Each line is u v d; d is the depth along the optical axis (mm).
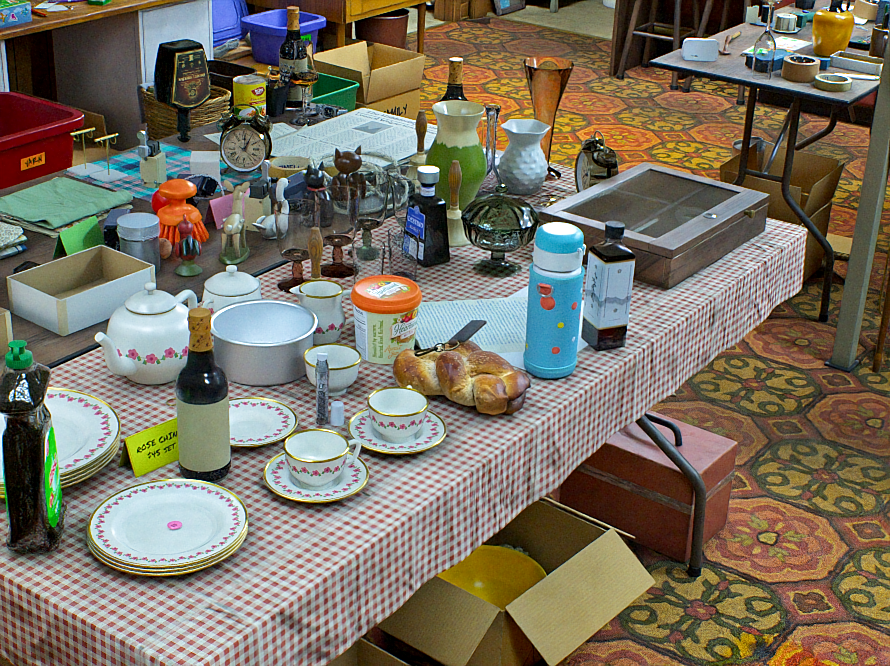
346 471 1963
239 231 2639
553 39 7344
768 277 2794
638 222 2876
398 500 1931
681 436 3149
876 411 3808
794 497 3397
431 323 2441
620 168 5533
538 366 2264
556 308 2214
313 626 1771
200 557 1744
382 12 6118
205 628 1664
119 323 2158
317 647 1790
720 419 3731
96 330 2364
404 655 2804
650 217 2905
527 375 2282
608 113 6193
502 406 2122
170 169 3089
